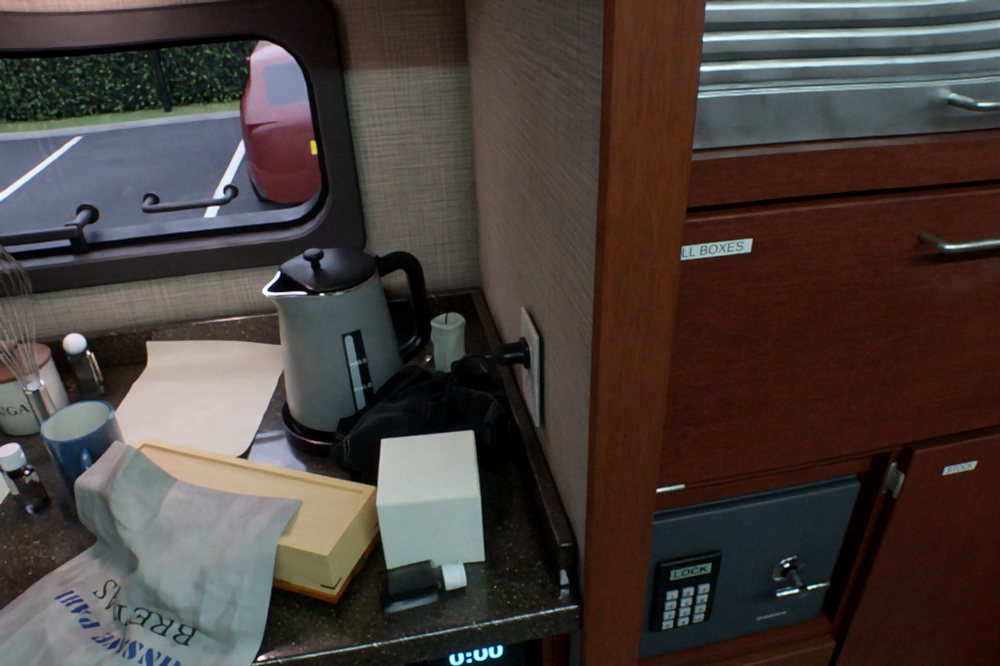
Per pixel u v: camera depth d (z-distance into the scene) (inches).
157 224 41.88
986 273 30.17
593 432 21.96
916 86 26.02
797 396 31.45
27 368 31.87
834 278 28.55
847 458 35.51
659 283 19.59
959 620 45.04
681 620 39.60
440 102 38.83
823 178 26.09
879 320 30.20
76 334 37.83
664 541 36.63
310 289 30.77
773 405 31.42
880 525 38.60
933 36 25.38
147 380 40.41
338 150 38.67
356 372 32.71
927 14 24.91
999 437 36.17
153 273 39.98
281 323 32.24
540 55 22.44
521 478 32.41
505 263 34.33
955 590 43.03
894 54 25.70
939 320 30.97
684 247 26.36
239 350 42.60
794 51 24.67
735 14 23.59
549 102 22.09
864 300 29.46
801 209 26.60
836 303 29.23
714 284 27.50
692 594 38.58
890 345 31.08
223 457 30.16
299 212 42.42
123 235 40.56
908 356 31.67
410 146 39.70
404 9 36.11
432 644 25.65
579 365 22.52
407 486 26.90
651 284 19.56
